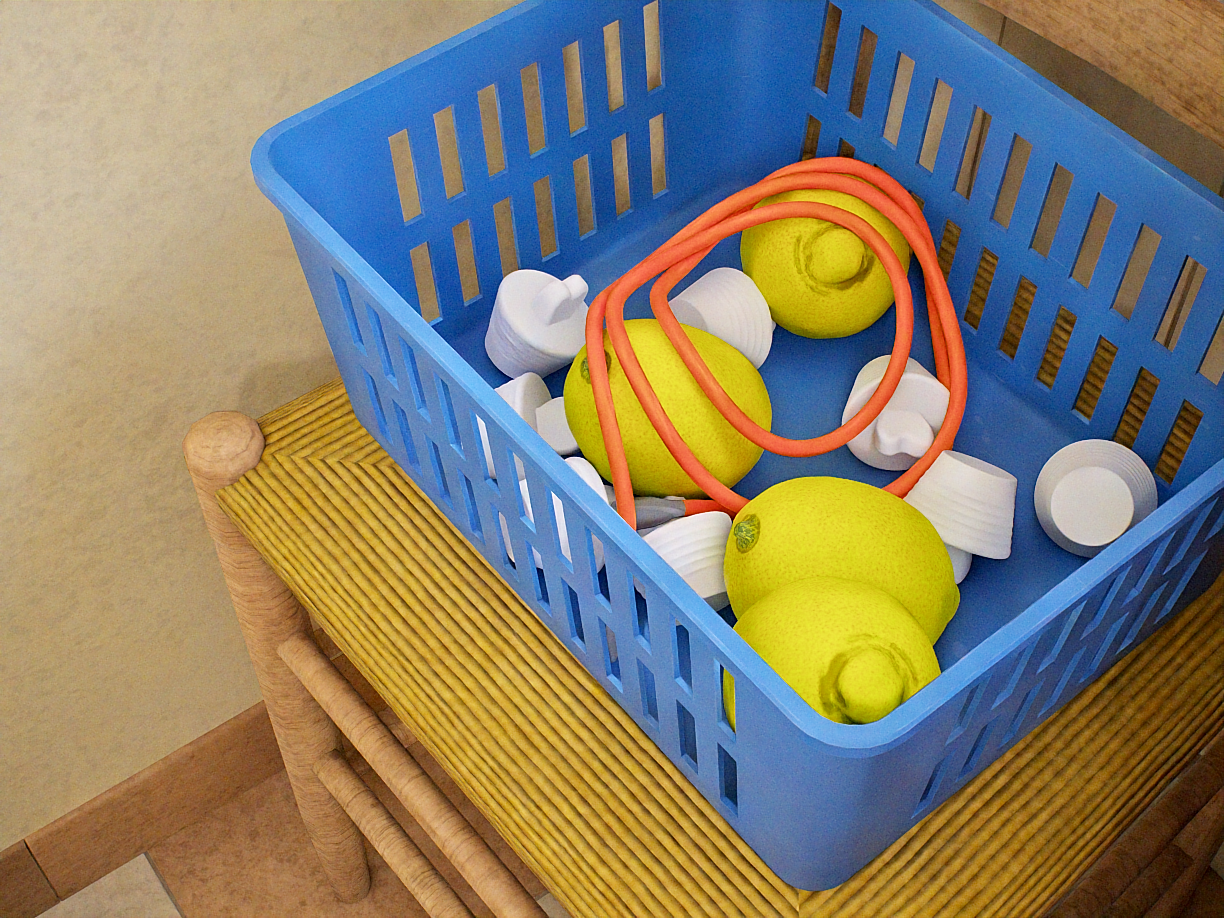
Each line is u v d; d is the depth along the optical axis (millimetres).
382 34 804
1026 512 735
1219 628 703
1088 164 677
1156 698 683
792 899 633
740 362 704
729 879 638
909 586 639
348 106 679
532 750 670
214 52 754
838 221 721
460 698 685
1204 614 707
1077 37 739
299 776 965
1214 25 680
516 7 712
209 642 1034
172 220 802
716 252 831
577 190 964
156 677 1025
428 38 823
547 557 642
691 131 820
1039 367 755
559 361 753
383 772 816
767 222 744
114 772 1063
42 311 791
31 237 760
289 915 1104
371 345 675
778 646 565
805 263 729
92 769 1047
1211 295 658
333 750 955
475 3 827
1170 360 689
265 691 900
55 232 766
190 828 1141
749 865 641
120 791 1071
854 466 751
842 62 765
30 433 836
